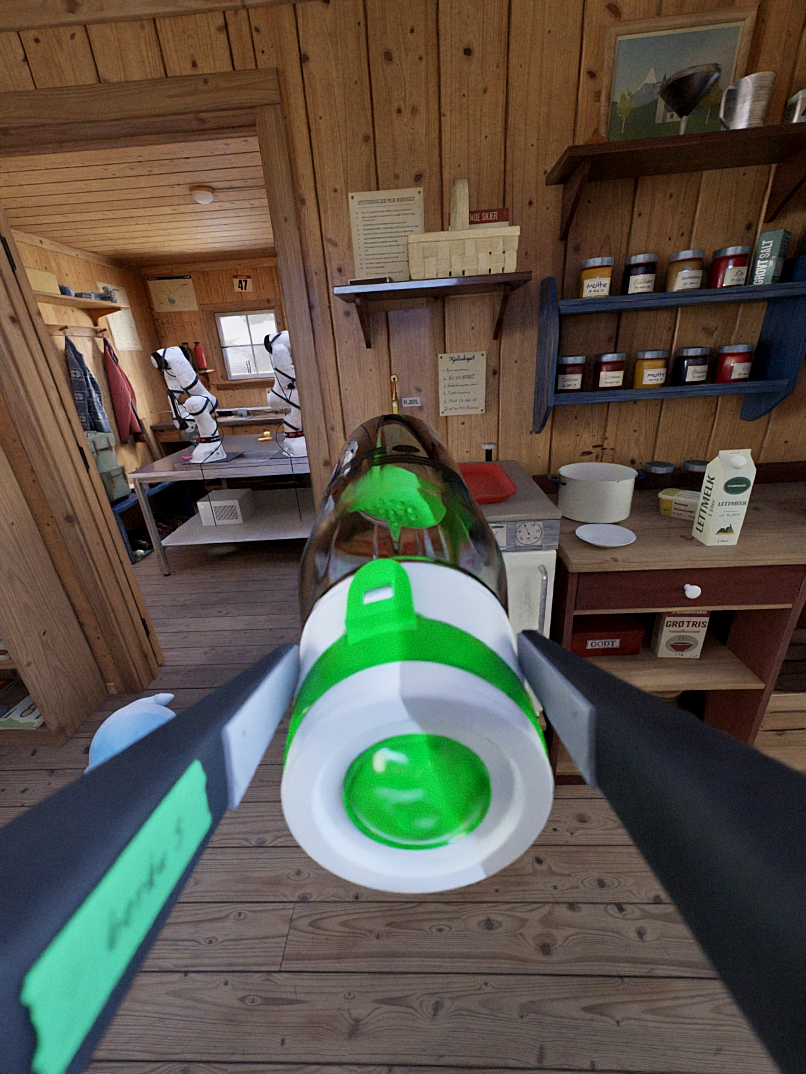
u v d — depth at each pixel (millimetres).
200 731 67
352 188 1207
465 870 101
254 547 3411
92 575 1717
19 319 1427
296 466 2711
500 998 978
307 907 1159
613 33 1056
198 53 1108
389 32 1081
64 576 1742
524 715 92
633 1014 945
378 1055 912
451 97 1125
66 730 1728
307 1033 948
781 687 1622
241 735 74
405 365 1385
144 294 4062
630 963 1019
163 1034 962
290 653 107
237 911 1162
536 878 1188
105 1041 959
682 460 1478
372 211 1225
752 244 1239
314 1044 932
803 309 1164
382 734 90
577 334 1334
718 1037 909
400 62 1102
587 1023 936
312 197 1221
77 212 2554
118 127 1180
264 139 1158
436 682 86
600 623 1348
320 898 1176
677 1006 952
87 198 2348
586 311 1164
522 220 1223
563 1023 938
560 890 1160
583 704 71
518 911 1123
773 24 1057
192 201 2476
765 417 1417
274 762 1579
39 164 1942
